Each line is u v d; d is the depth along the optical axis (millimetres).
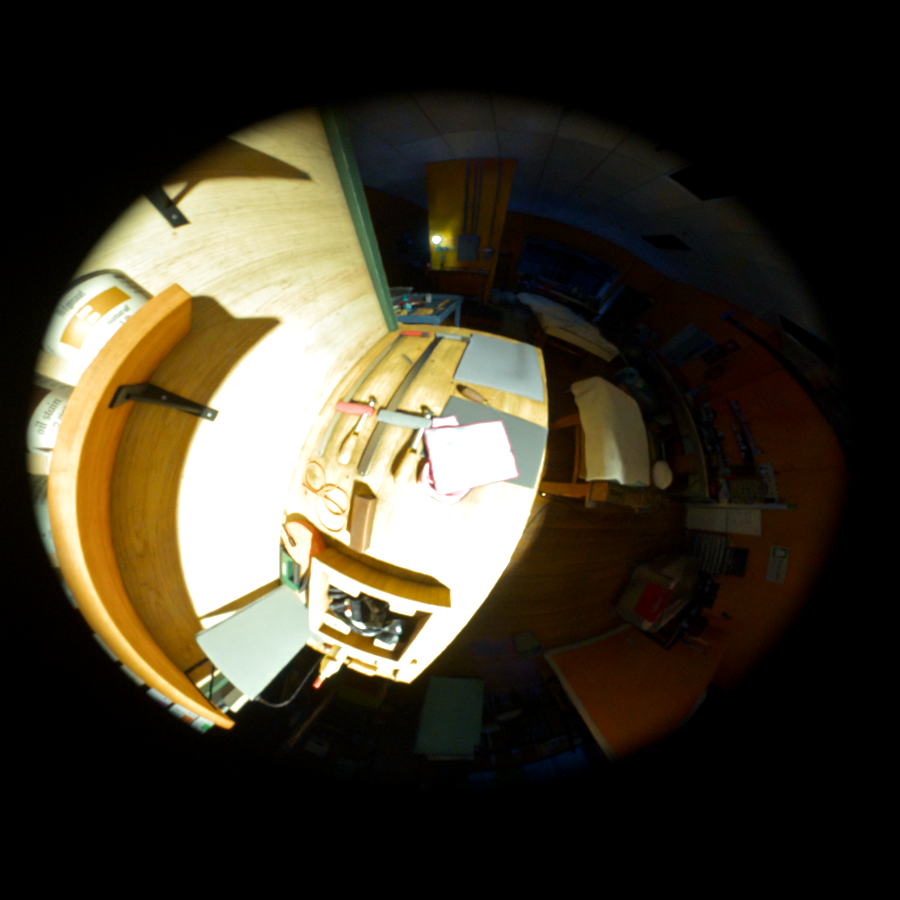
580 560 781
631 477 365
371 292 266
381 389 373
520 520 268
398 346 436
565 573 751
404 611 162
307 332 197
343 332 293
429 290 2680
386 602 187
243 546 113
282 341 156
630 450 400
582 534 885
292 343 180
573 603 557
